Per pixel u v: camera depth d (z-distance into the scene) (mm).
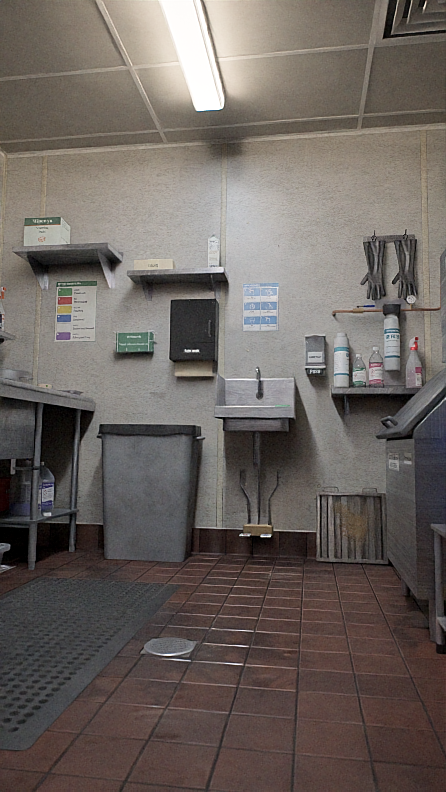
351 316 3474
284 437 3462
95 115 3457
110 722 1349
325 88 3167
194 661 1742
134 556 3245
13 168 3926
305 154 3621
